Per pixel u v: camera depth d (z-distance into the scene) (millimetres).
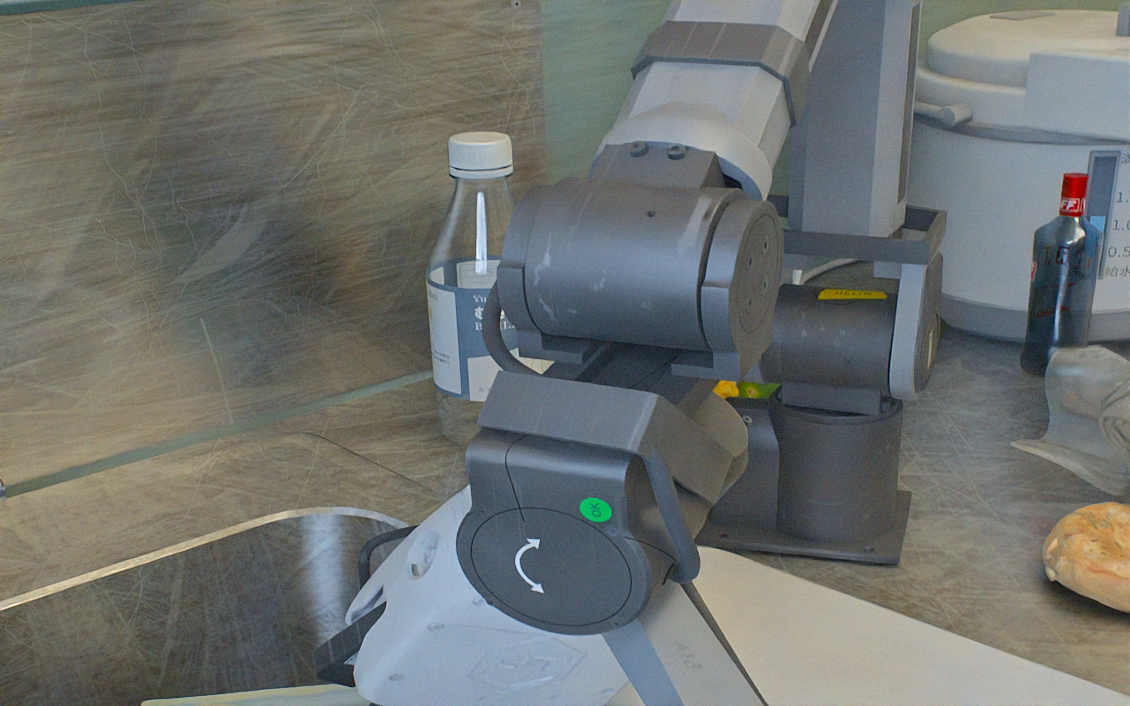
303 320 975
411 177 989
